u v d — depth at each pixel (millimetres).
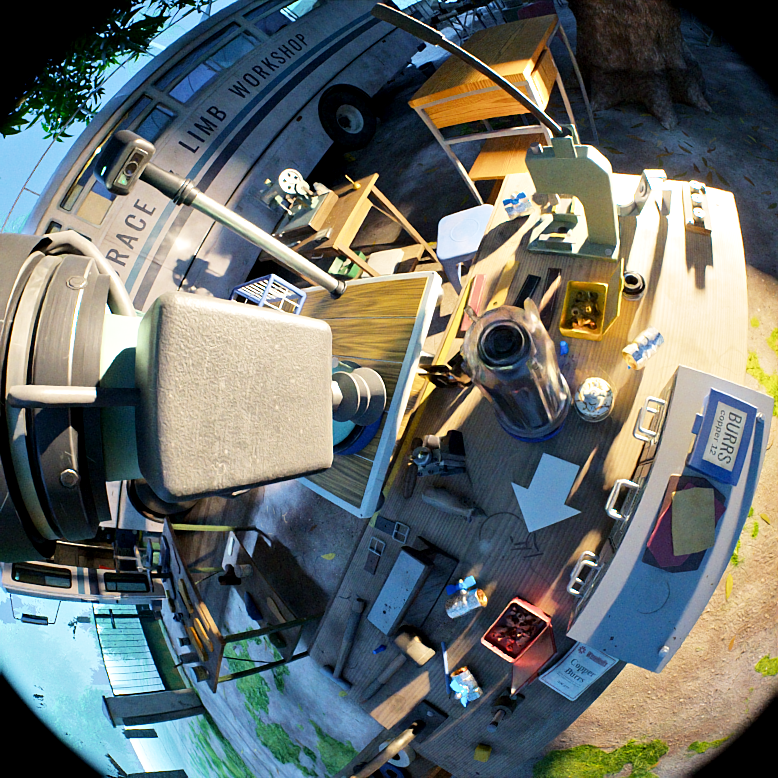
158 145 1537
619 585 259
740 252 307
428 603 505
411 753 519
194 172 1908
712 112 755
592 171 335
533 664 311
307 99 2292
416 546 557
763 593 432
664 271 413
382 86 2881
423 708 423
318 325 58
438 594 503
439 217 1966
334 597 649
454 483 568
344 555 1663
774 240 617
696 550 210
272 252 536
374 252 1933
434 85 797
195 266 2284
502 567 467
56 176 994
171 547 1475
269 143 2270
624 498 387
